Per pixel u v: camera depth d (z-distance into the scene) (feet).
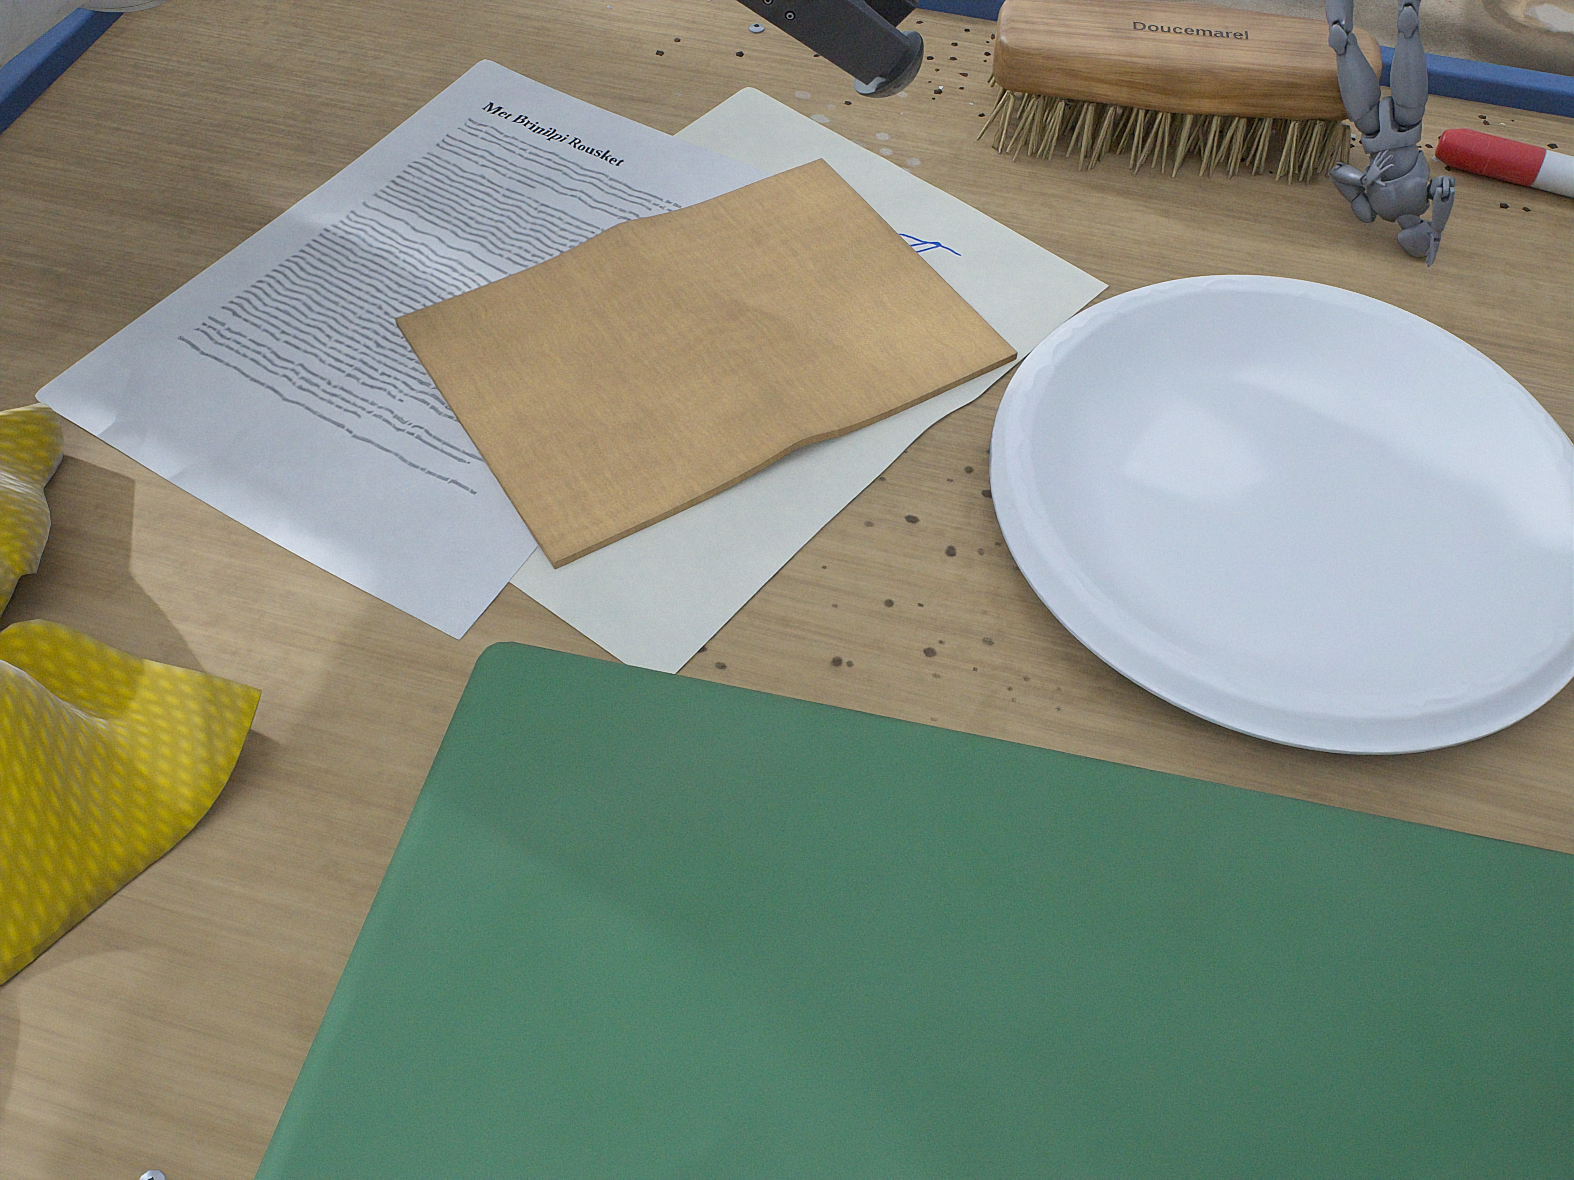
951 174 2.126
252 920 1.399
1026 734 1.540
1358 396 1.842
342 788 1.489
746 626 1.621
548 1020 1.244
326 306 1.927
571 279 1.943
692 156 2.133
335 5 2.377
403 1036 1.234
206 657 1.586
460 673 1.578
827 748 1.413
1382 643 1.608
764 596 1.647
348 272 1.969
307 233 2.018
